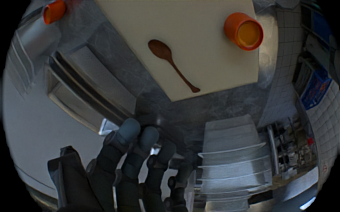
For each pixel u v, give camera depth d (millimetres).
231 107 366
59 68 127
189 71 268
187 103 372
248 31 125
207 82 289
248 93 299
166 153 94
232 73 252
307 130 879
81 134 349
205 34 188
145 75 292
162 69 271
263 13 115
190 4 143
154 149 649
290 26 481
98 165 52
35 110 156
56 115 253
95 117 387
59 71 130
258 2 101
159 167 89
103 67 255
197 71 265
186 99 356
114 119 252
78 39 191
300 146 1801
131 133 77
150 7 151
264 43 166
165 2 143
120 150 71
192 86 282
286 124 1780
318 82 405
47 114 211
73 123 325
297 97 1244
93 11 140
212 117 431
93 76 220
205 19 162
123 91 317
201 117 437
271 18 114
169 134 455
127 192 54
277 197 987
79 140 330
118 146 71
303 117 1058
